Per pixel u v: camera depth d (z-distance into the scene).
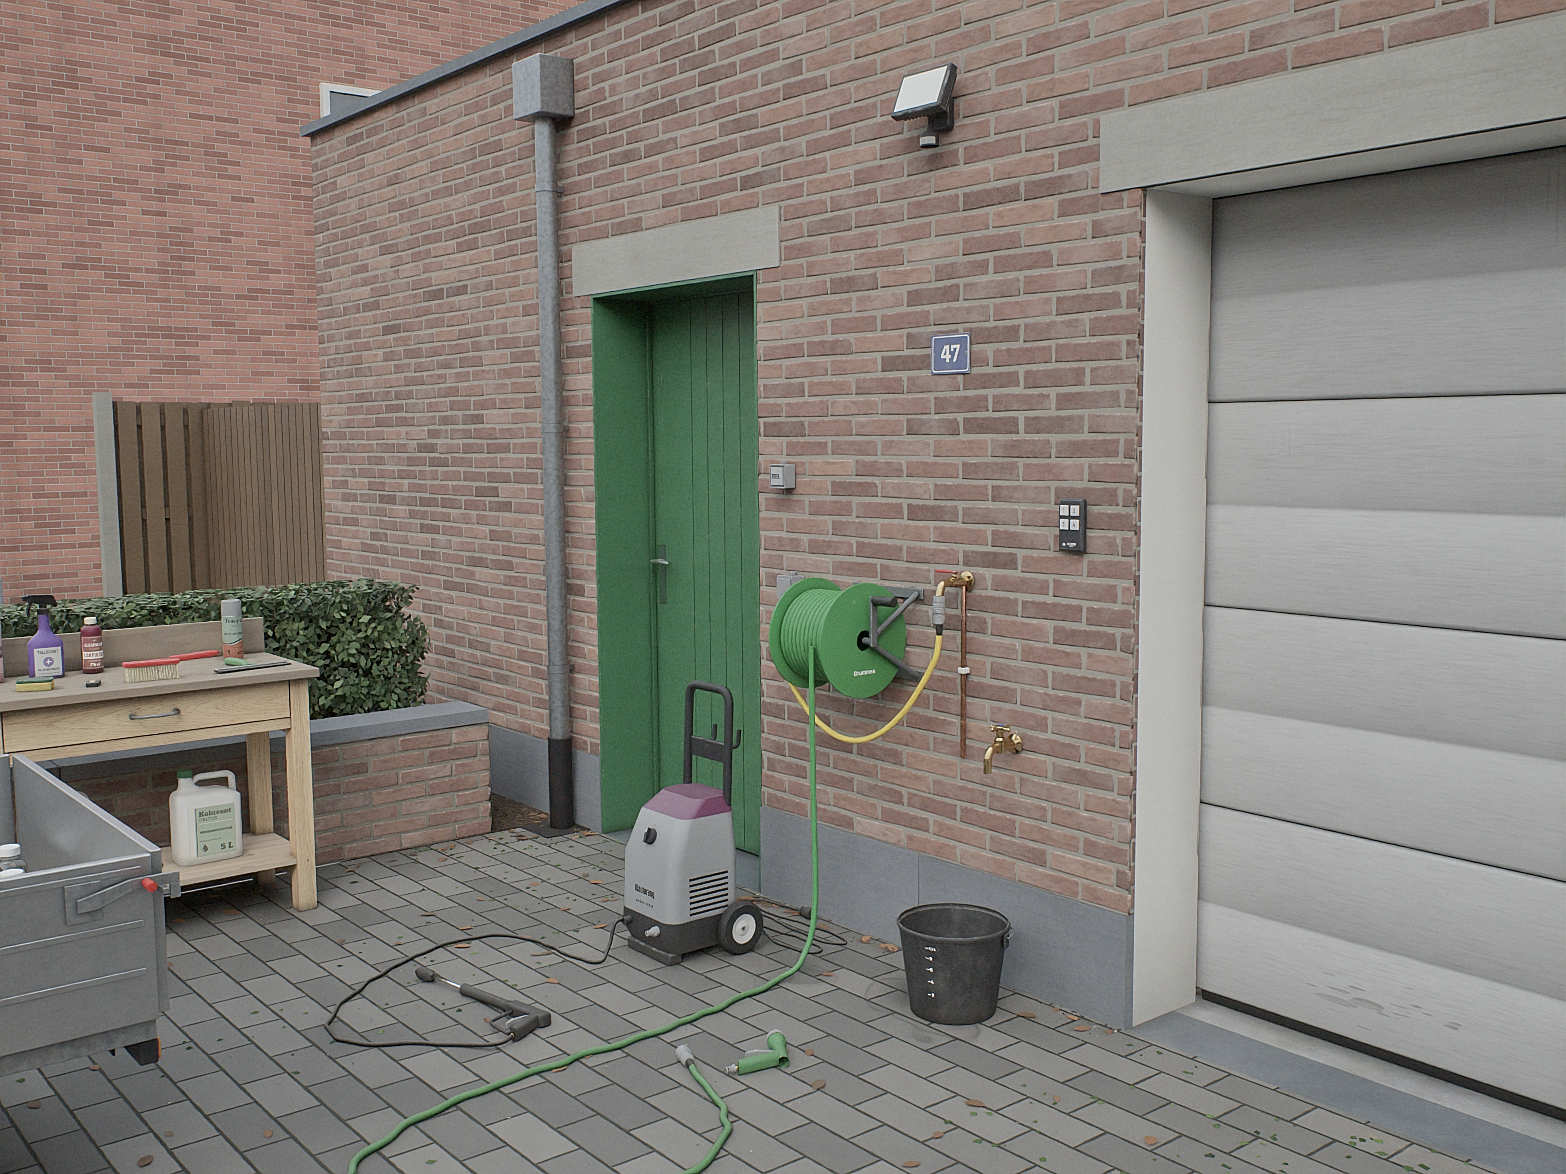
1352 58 3.157
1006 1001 4.013
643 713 5.821
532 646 6.077
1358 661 3.572
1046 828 3.979
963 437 4.117
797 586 4.307
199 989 4.154
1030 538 3.948
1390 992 3.568
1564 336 3.152
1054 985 3.988
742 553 5.354
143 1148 3.222
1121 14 3.605
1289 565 3.699
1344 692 3.606
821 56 4.459
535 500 5.979
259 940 4.557
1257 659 3.788
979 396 4.057
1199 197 3.751
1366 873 3.593
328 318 7.461
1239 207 3.735
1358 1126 3.274
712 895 4.344
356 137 7.046
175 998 4.089
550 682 5.765
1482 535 3.318
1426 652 3.439
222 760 5.102
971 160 4.018
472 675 6.508
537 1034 3.820
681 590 5.664
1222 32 3.395
